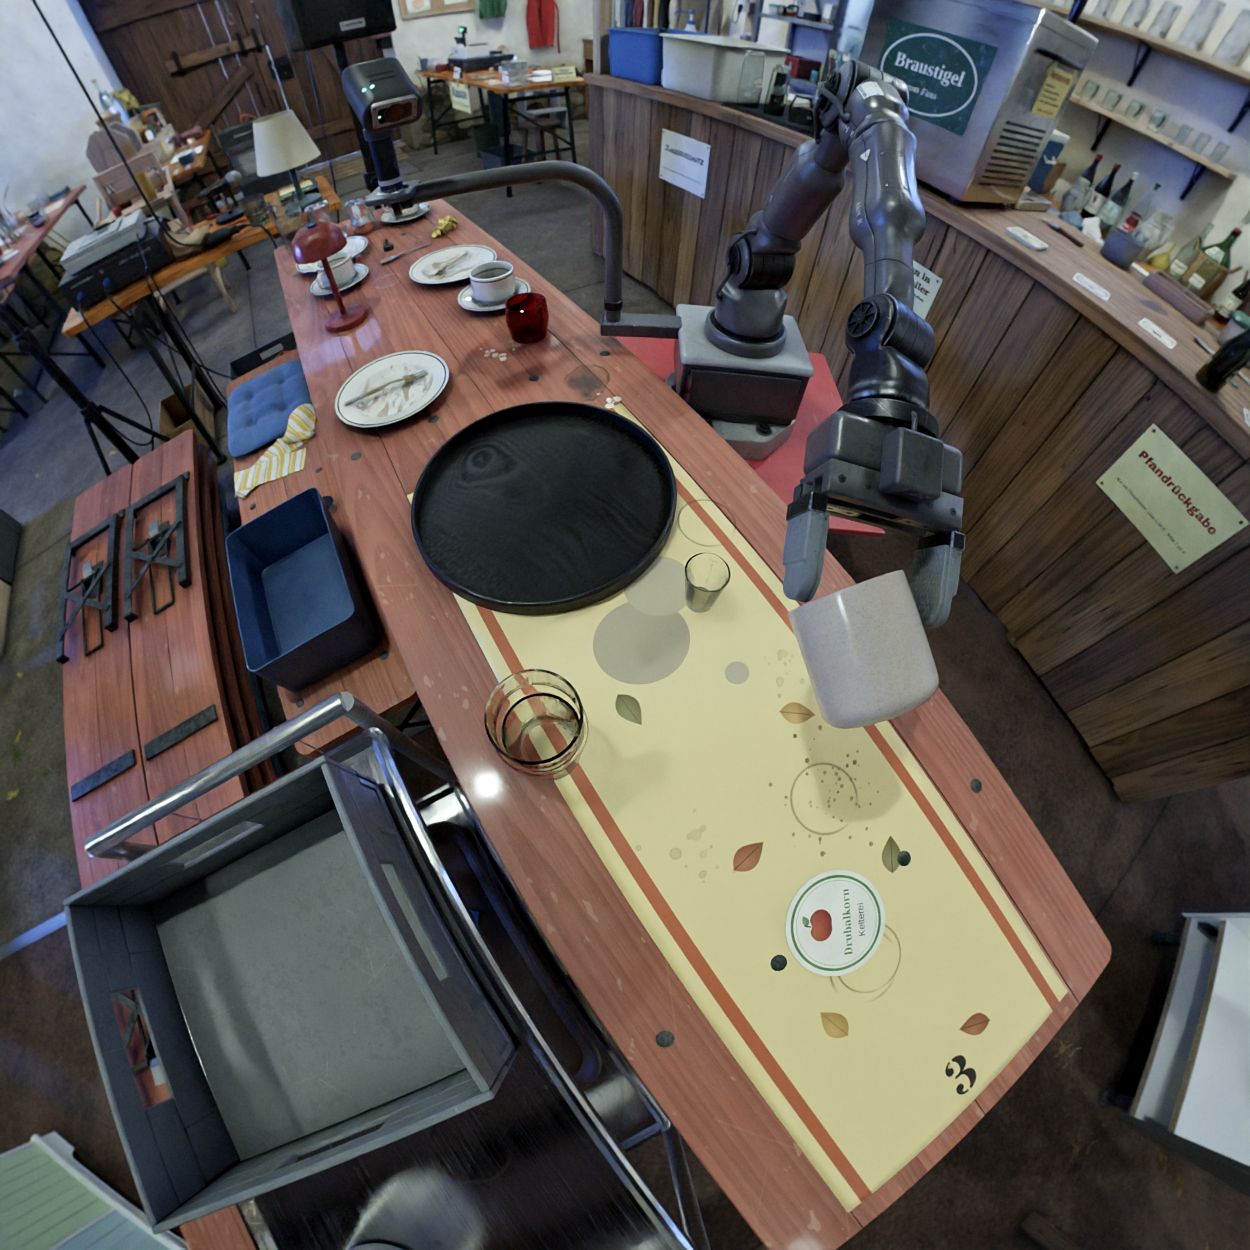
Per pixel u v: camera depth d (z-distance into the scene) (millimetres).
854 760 506
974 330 1049
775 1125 343
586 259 2381
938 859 457
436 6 2637
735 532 628
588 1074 586
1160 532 843
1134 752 1092
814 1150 329
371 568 593
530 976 656
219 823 356
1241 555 690
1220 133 1097
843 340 1452
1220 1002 702
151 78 2237
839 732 520
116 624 972
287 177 2947
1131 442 827
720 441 698
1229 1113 582
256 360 1833
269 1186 224
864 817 479
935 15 642
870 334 285
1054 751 1274
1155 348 686
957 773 498
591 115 1734
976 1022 377
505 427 692
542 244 2475
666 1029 389
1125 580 973
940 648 1421
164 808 398
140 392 1973
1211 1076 628
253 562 883
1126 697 1074
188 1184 237
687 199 1632
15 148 1824
